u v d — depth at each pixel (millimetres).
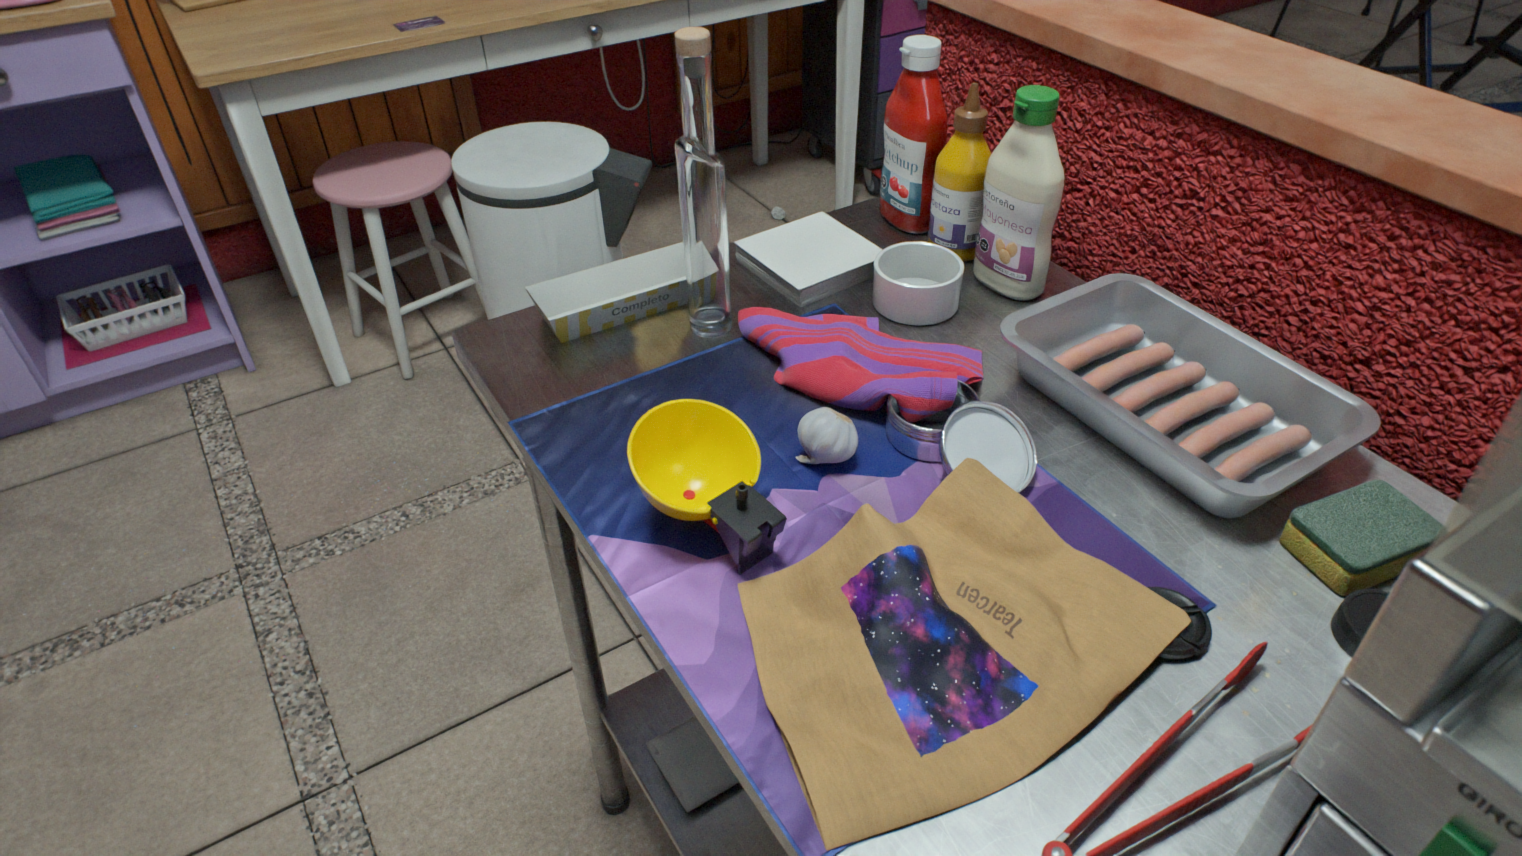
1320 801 444
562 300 996
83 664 1714
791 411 873
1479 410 755
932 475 807
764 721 628
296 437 2187
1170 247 949
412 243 2860
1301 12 4471
